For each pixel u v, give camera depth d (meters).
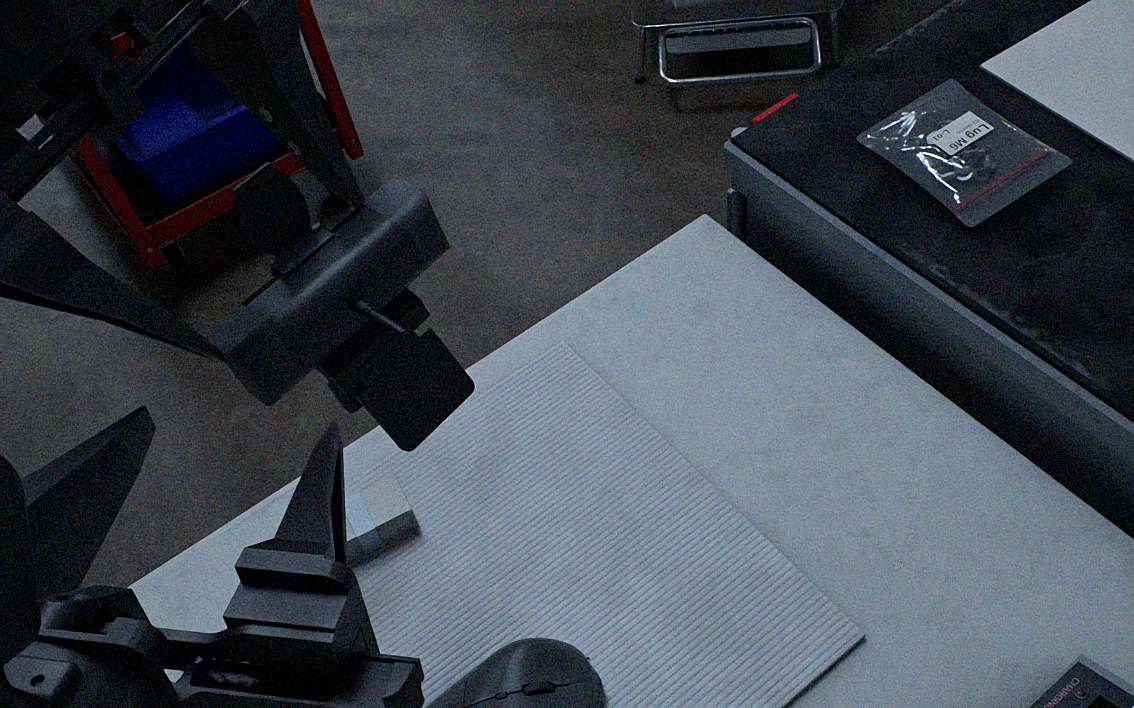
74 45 0.329
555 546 0.644
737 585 0.617
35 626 0.226
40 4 0.264
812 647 0.591
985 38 0.803
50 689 0.250
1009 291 0.657
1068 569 0.610
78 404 1.937
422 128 2.314
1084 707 0.535
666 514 0.650
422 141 2.288
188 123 2.114
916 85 0.780
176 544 1.739
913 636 0.594
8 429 1.917
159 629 0.276
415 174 2.227
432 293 2.019
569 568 0.634
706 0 2.186
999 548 0.621
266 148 2.026
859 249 0.705
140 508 1.788
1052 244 0.676
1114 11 0.802
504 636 0.612
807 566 0.625
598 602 0.619
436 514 0.666
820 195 0.723
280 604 0.269
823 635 0.595
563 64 2.401
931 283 0.671
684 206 2.094
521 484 0.673
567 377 0.721
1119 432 0.604
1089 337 0.631
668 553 0.634
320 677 0.279
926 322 0.697
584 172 2.182
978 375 0.684
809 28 2.212
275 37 0.371
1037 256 0.672
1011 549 0.620
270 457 1.825
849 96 0.780
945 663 0.584
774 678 0.583
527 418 0.704
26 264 0.324
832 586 0.616
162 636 0.264
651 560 0.632
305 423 1.862
